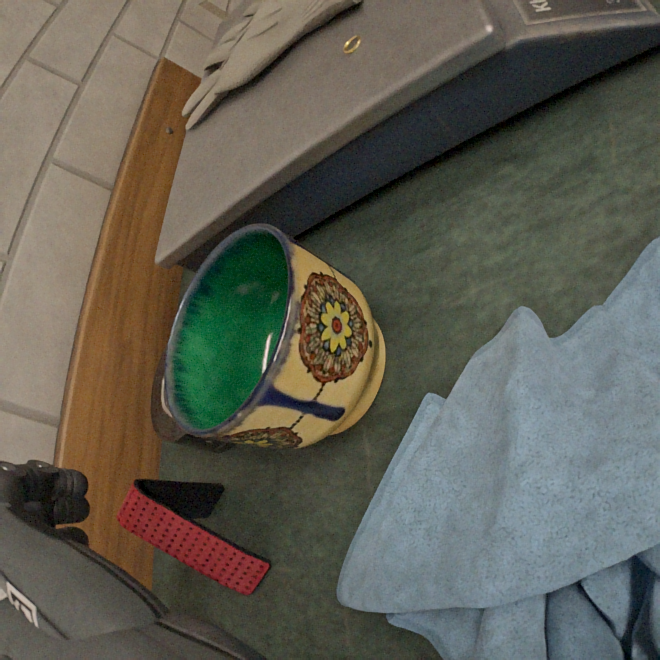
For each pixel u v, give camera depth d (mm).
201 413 235
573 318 170
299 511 246
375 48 218
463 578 131
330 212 289
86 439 341
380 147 239
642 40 151
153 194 462
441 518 158
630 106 168
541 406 136
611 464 109
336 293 206
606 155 174
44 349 359
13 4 427
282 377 185
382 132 229
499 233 209
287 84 277
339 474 235
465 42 172
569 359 158
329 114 228
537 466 124
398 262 252
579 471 116
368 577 175
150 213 453
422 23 196
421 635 170
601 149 177
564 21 162
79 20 489
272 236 216
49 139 419
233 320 271
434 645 162
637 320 144
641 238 155
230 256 249
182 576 304
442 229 236
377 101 205
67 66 458
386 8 224
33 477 155
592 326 156
